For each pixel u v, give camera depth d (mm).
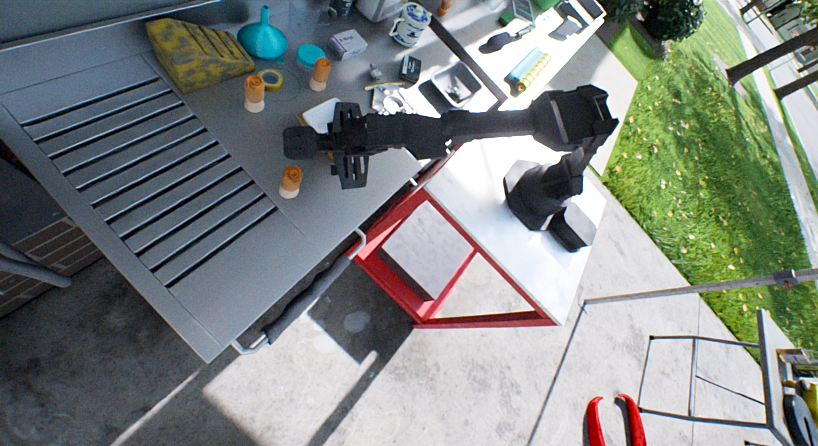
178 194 489
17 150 411
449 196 726
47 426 790
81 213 420
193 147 528
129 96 509
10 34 396
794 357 1439
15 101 431
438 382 1352
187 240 471
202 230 486
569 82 3118
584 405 1661
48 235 733
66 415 815
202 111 559
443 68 898
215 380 1004
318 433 1077
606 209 2532
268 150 590
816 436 1290
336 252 1379
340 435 1105
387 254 1247
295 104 658
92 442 818
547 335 1738
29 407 788
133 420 874
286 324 533
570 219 820
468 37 1080
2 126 413
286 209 563
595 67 3611
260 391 1049
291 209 567
